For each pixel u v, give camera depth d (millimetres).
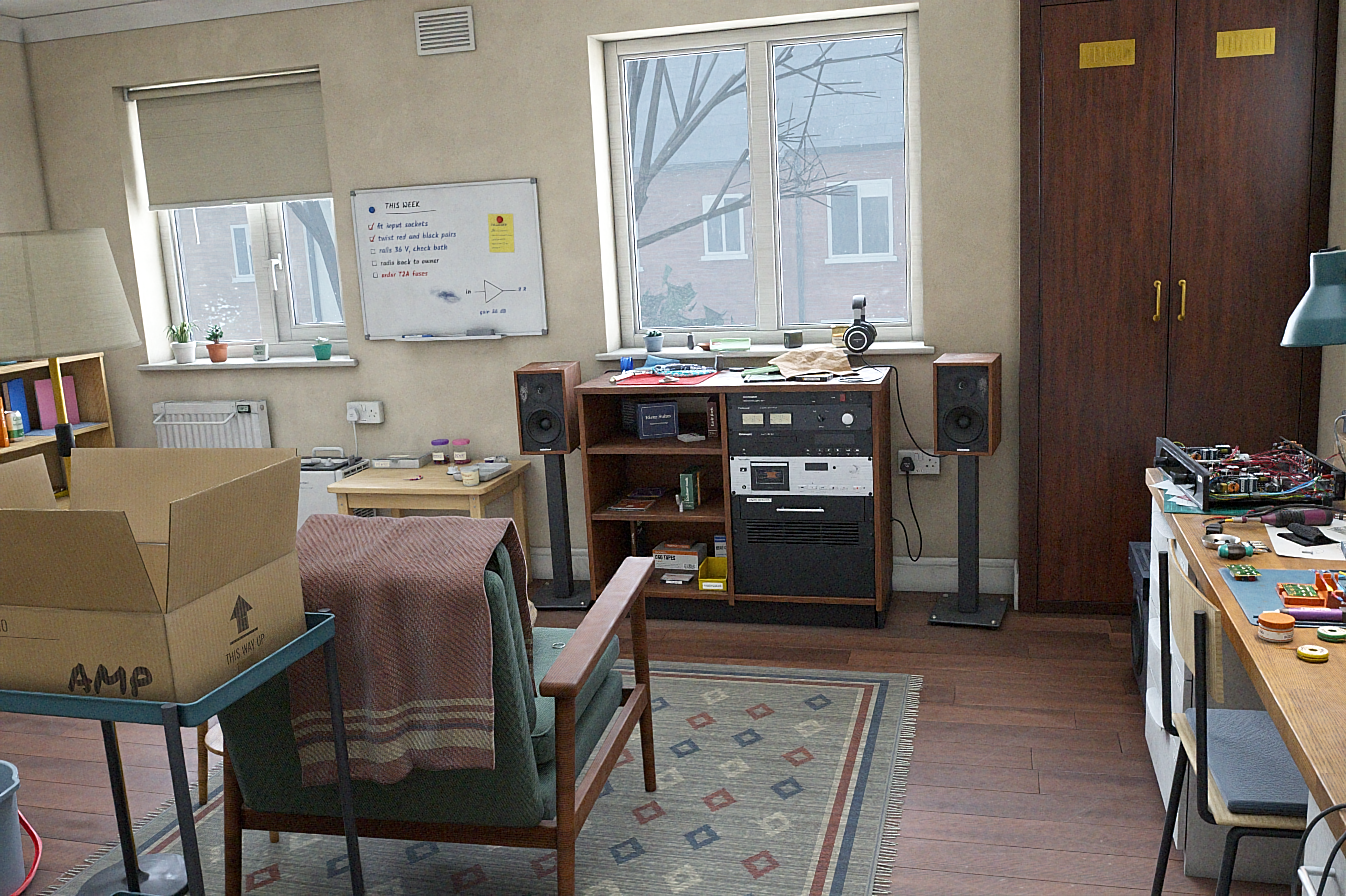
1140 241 3722
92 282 2278
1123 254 3744
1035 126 3737
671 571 4362
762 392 3895
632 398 4517
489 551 2010
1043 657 3654
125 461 2032
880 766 2991
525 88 4382
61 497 4950
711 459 4436
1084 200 3743
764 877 2518
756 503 3978
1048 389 3891
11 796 2573
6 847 2574
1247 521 2343
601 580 4254
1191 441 3802
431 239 4596
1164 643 2137
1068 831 2640
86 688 1689
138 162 5020
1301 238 3595
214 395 5030
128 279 5030
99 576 1621
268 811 2323
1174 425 3806
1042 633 3858
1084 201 3743
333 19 4534
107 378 5165
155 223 5125
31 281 2203
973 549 3974
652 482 4520
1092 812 2715
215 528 1700
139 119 4981
